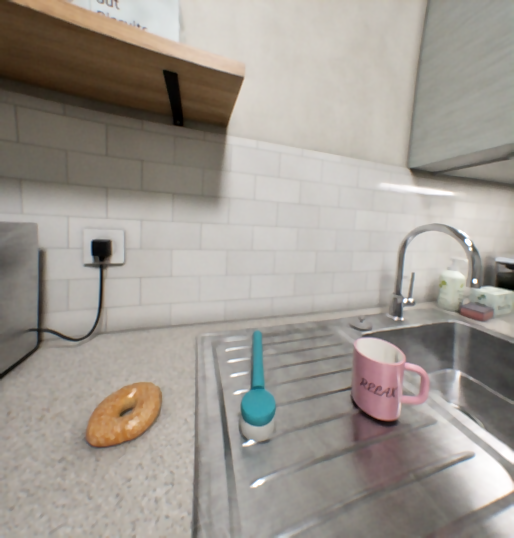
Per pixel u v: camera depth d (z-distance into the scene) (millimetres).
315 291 744
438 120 747
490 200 1013
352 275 790
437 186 898
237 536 218
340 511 240
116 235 535
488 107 628
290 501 246
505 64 604
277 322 663
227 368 448
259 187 653
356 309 799
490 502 265
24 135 478
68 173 504
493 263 1058
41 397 363
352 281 792
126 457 278
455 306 828
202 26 579
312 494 253
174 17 413
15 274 406
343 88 730
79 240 520
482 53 651
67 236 512
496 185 1018
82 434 305
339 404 373
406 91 818
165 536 217
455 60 712
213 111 530
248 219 650
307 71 684
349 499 249
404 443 317
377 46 761
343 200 753
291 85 670
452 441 328
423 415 365
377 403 344
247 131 638
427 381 347
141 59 371
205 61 376
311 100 696
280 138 672
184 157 580
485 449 321
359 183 770
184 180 585
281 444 302
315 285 742
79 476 261
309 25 675
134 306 568
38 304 506
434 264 929
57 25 326
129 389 345
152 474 261
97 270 536
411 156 833
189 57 368
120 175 536
